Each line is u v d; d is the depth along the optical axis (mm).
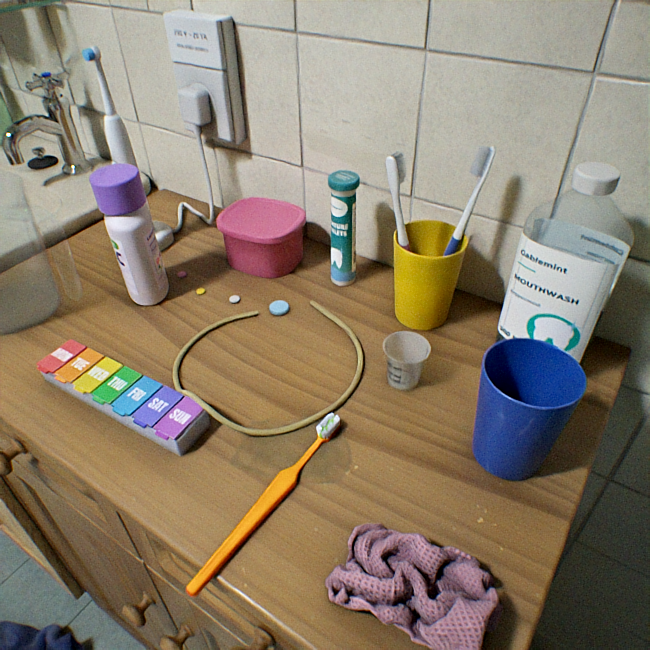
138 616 639
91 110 864
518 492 432
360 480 444
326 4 540
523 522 413
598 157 476
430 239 579
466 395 512
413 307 564
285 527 414
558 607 890
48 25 804
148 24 690
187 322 604
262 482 445
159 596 626
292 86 618
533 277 473
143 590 665
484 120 515
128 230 559
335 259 628
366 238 682
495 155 528
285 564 392
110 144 624
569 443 467
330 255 701
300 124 643
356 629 357
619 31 418
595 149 474
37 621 1140
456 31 485
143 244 577
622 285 528
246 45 622
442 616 338
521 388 452
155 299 623
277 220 653
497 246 582
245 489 440
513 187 536
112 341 582
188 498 435
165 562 521
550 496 429
